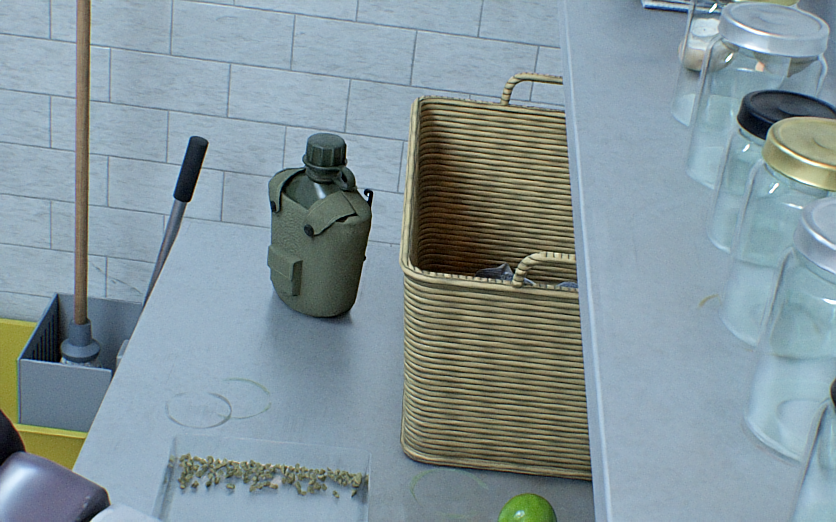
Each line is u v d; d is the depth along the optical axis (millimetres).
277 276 1768
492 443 1531
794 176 794
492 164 1844
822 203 738
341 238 1707
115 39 2467
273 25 2442
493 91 2476
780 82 1104
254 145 2545
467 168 1846
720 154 1074
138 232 2635
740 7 1014
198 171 2366
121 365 1644
